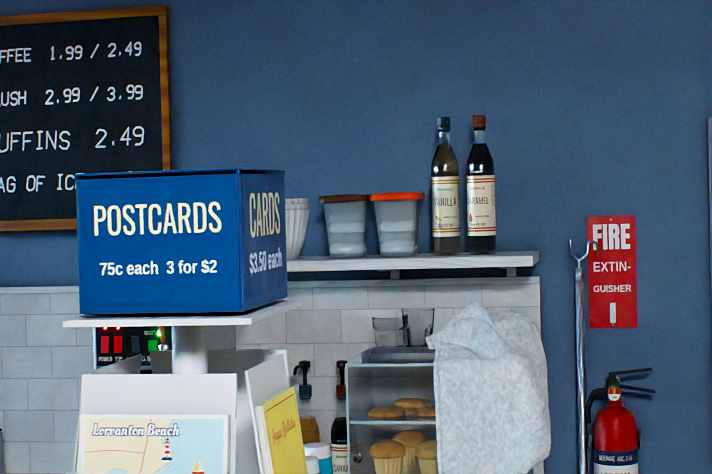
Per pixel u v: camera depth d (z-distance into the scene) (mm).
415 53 3310
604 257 3218
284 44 3384
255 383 1303
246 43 3406
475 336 3027
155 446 1254
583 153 3225
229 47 3417
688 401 3186
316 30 3365
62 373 3528
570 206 3235
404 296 3318
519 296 3255
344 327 3354
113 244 1290
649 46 3184
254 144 3409
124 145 3469
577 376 3194
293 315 3383
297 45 3377
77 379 3519
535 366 2978
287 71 3384
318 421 3376
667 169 3182
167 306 1280
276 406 1335
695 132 3166
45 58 3512
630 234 3203
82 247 1298
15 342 3556
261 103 3402
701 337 3175
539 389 2878
